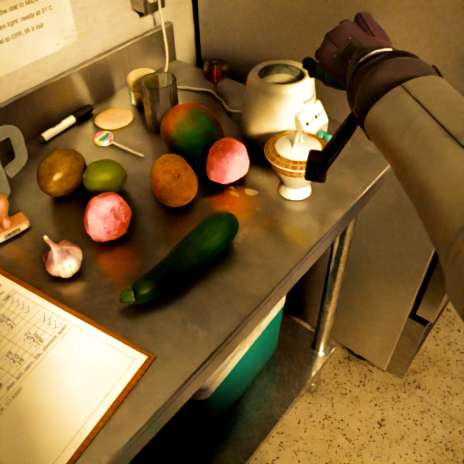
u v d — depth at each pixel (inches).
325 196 31.38
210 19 43.32
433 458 53.14
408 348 50.89
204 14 43.44
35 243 29.40
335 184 32.17
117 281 27.11
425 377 60.17
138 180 33.21
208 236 26.66
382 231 44.16
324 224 29.62
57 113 38.02
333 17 35.42
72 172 30.80
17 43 33.71
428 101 12.25
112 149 35.85
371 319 52.15
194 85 41.99
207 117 32.66
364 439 55.14
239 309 25.50
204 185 32.57
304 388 50.02
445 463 52.66
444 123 10.93
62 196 32.36
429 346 63.23
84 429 21.09
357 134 36.07
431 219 9.66
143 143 36.22
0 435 20.95
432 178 9.96
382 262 46.34
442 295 43.69
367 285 49.56
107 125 37.57
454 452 53.45
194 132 32.17
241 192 31.94
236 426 47.39
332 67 21.23
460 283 7.66
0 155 35.69
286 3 37.33
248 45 42.21
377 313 50.95
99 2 37.45
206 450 45.83
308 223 29.73
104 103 40.50
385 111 13.71
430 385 59.38
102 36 39.16
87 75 38.62
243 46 42.64
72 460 20.17
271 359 52.42
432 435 54.99
